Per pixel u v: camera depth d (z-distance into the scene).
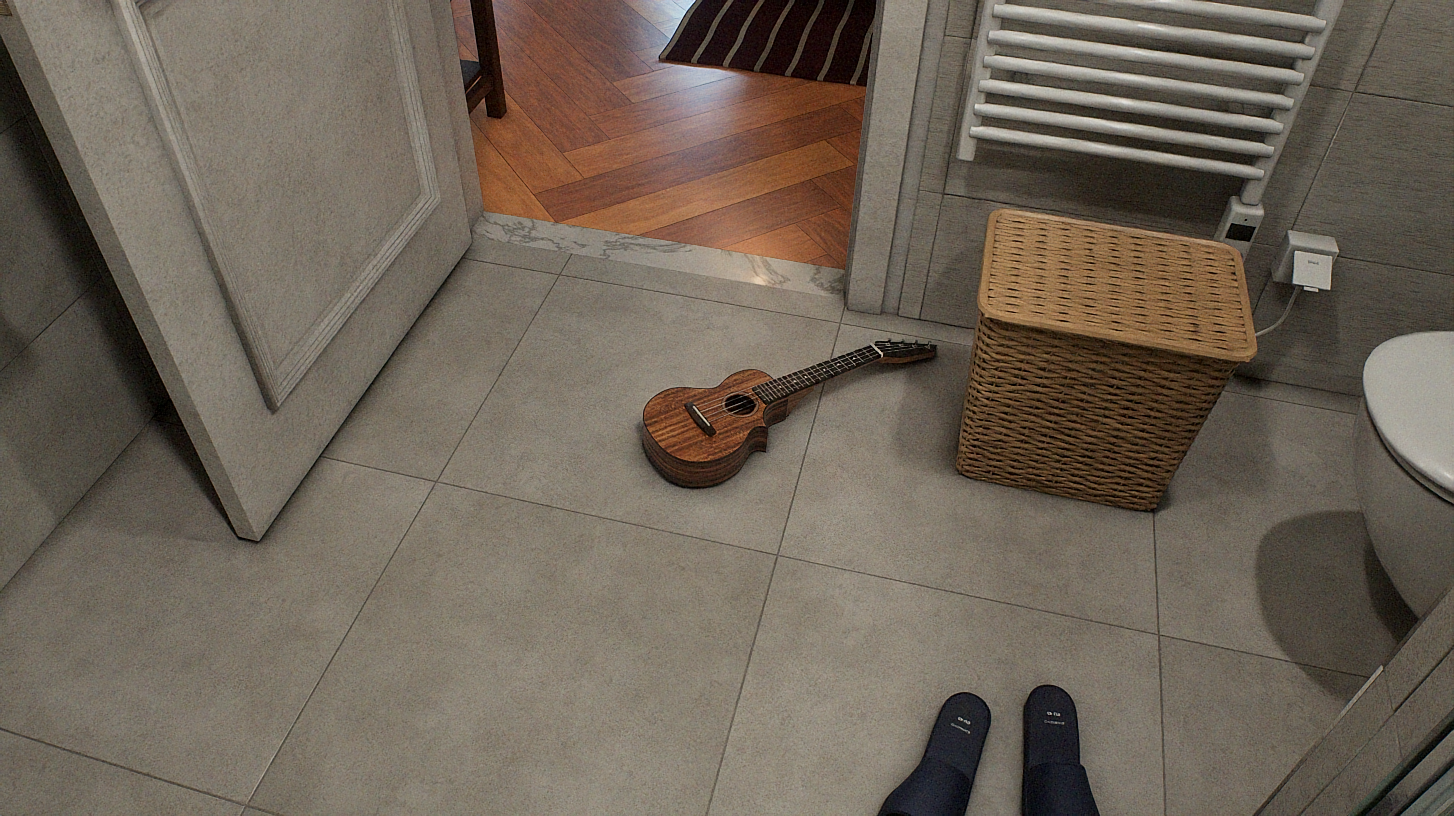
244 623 1.602
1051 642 1.594
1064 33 1.670
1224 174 1.673
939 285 2.067
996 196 1.901
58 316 1.655
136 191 1.289
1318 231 1.784
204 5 1.337
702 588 1.660
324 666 1.550
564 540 1.725
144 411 1.890
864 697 1.525
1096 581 1.676
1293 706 1.516
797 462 1.855
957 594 1.656
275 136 1.536
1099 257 1.648
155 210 1.328
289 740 1.464
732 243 2.318
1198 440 1.902
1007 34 1.613
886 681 1.544
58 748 1.447
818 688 1.535
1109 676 1.552
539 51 2.971
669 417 1.832
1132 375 1.570
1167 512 1.780
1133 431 1.652
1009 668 1.561
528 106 2.745
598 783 1.427
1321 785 0.945
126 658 1.553
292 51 1.536
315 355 1.733
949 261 2.023
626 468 1.840
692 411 1.834
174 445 1.867
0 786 1.404
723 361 2.042
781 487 1.813
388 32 1.788
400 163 1.911
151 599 1.630
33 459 1.655
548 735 1.477
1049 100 1.666
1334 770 0.926
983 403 1.694
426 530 1.737
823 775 1.438
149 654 1.559
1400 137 1.638
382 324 1.966
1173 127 1.729
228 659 1.556
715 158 2.569
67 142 1.184
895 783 1.431
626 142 2.619
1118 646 1.589
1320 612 1.634
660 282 2.216
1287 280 1.814
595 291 2.193
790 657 1.572
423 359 2.037
